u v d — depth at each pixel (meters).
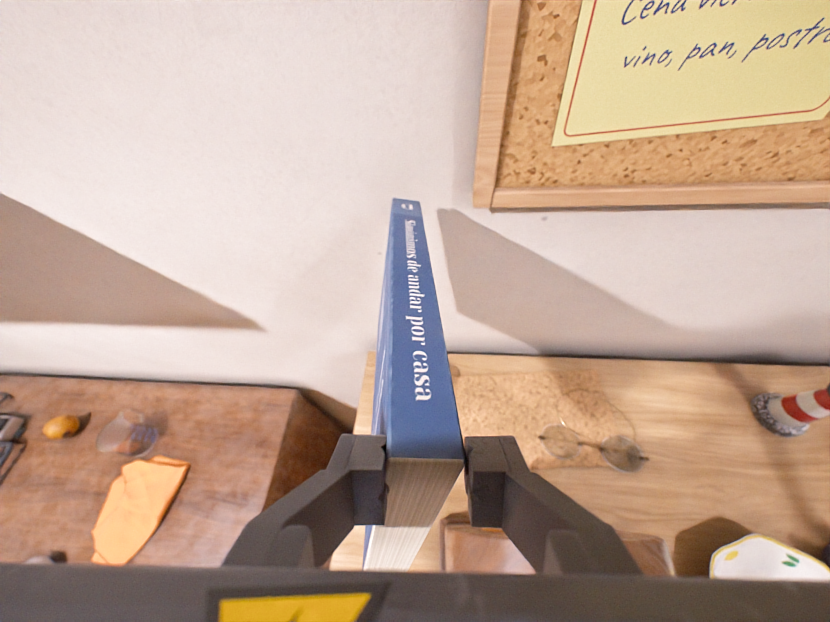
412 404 0.100
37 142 0.263
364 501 0.082
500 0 0.156
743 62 0.174
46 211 0.332
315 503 0.070
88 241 0.370
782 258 0.312
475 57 0.191
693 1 0.155
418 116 0.223
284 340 0.570
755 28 0.162
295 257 0.367
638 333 0.457
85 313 0.535
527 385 0.481
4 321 0.590
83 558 0.616
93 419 0.768
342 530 0.079
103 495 0.674
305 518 0.068
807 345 0.451
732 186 0.234
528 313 0.433
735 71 0.178
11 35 0.199
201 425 0.738
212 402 0.767
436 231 0.316
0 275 0.450
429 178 0.265
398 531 0.119
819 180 0.229
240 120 0.235
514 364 0.505
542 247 0.324
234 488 0.661
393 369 0.110
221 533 0.619
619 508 0.394
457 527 0.314
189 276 0.417
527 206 0.260
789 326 0.413
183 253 0.376
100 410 0.780
